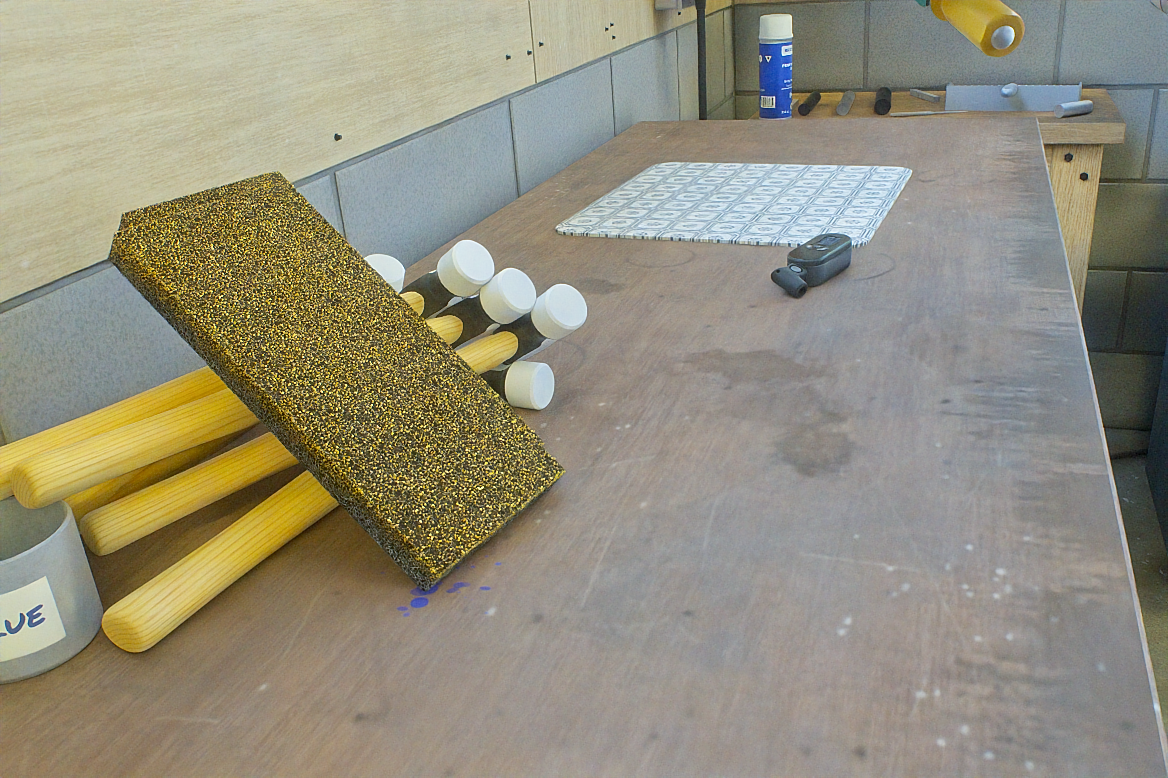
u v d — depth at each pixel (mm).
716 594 504
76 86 658
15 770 426
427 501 535
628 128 1686
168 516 558
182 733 440
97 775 421
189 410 549
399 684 460
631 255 1033
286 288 582
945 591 493
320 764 418
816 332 809
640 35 1745
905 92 2303
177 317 543
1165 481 2064
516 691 450
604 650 472
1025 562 509
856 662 451
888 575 508
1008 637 459
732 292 909
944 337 781
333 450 528
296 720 443
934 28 2254
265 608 521
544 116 1382
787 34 2028
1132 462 2328
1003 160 1293
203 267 561
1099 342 2407
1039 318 802
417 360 597
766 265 972
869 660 452
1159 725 403
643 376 754
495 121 1244
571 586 520
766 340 801
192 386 574
